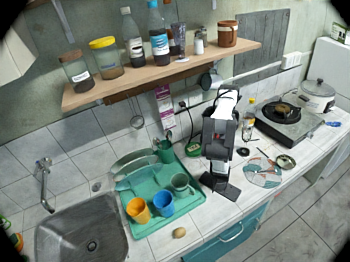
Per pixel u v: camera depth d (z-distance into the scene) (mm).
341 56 1025
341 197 1393
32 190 798
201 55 652
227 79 997
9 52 319
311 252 1134
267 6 844
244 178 832
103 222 913
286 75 1233
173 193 814
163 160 932
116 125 830
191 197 787
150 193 829
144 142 968
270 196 770
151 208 771
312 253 1127
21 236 691
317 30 1137
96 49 624
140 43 591
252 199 748
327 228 1233
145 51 713
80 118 729
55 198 872
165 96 803
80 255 788
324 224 1263
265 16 868
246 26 850
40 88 601
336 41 1064
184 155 991
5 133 613
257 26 883
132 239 685
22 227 750
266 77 1147
